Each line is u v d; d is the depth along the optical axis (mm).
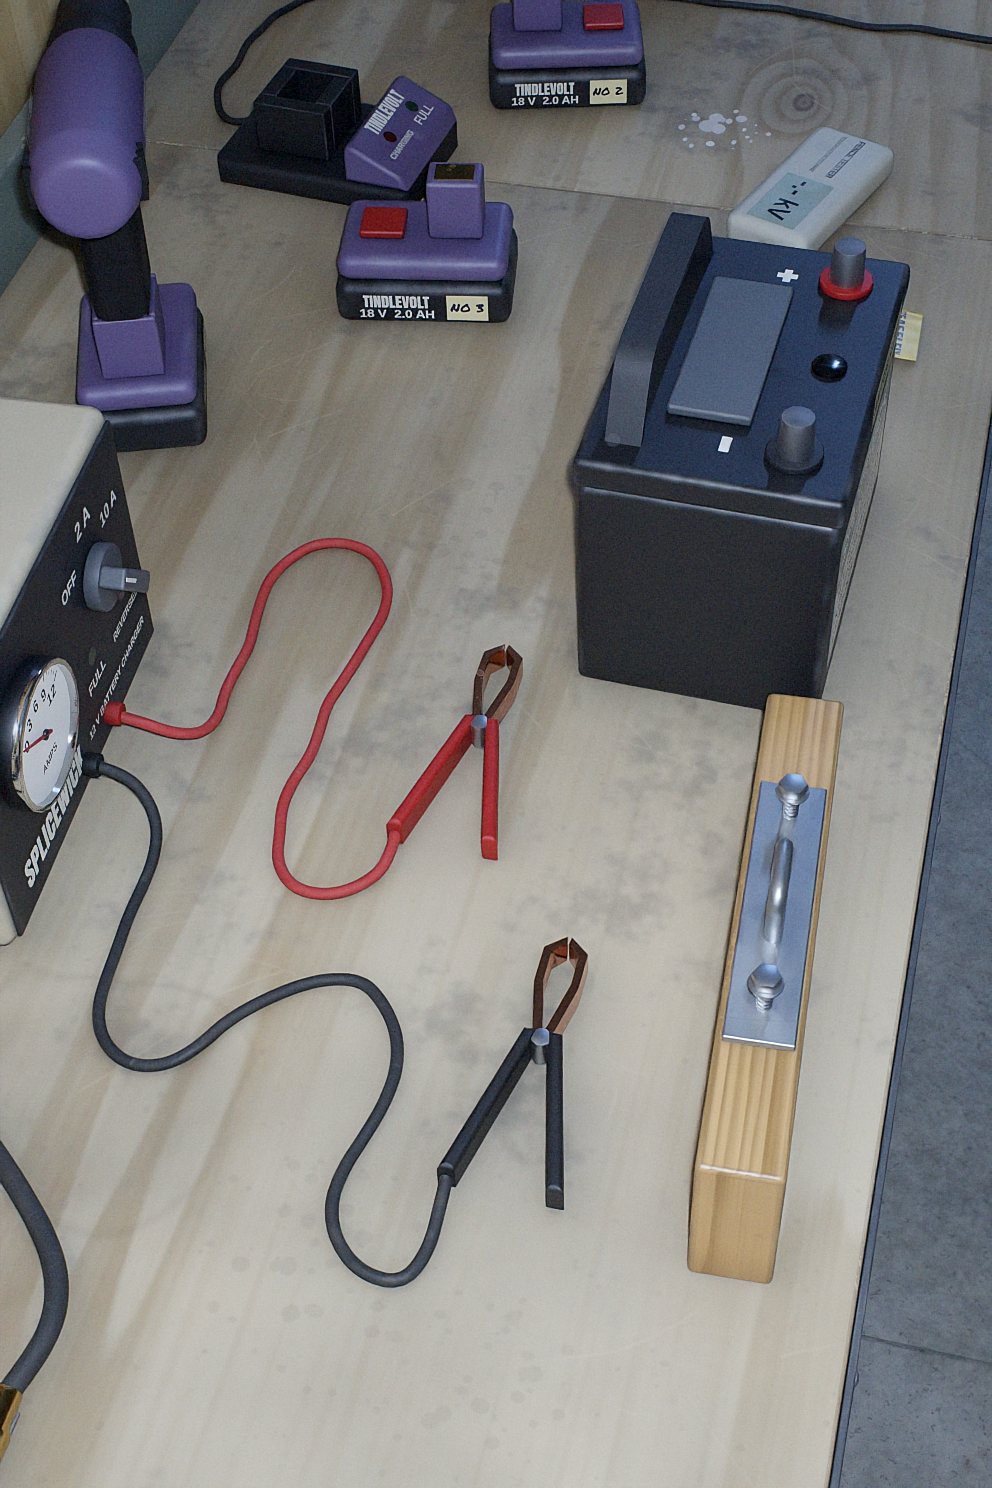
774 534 1000
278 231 1397
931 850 1029
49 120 1072
